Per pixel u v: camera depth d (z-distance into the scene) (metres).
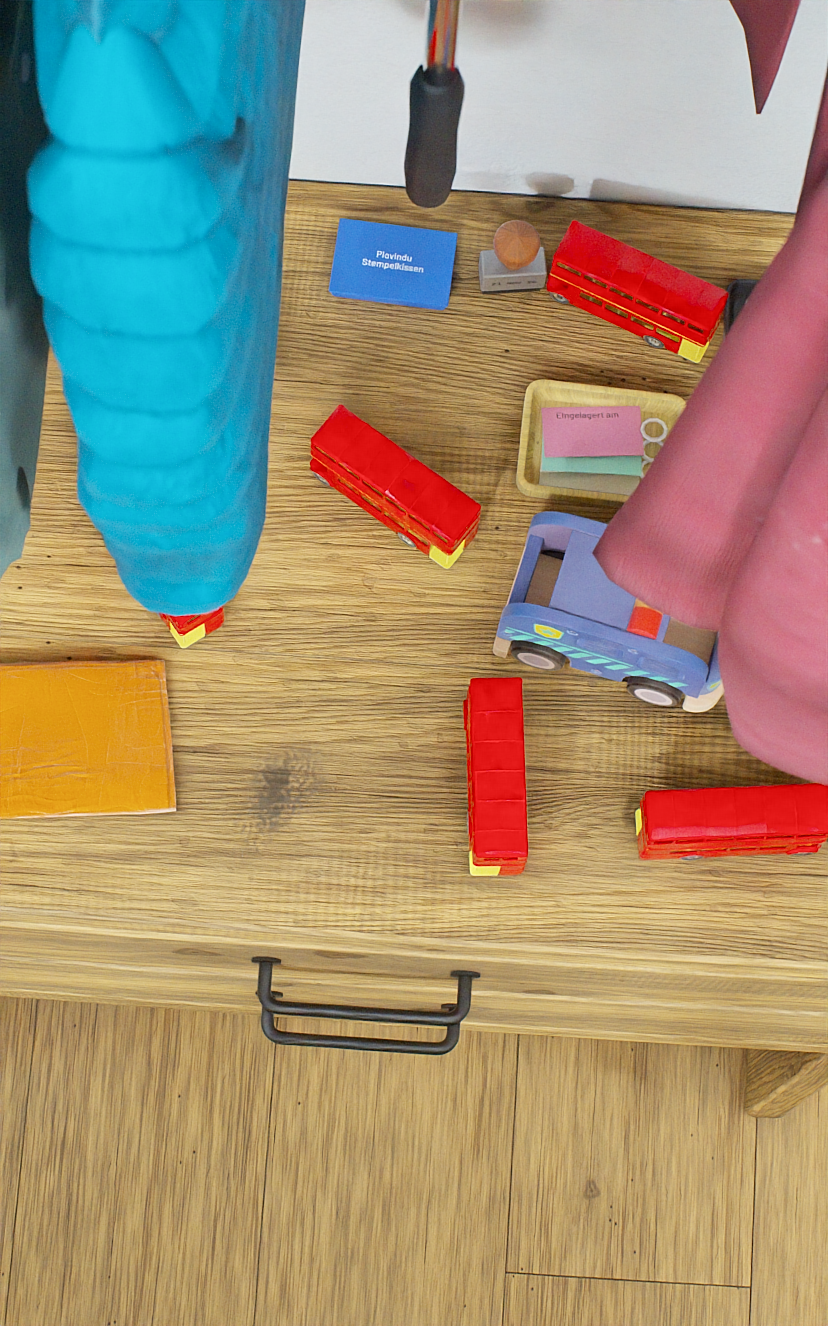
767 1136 2.548
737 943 1.809
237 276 1.010
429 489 1.848
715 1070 2.569
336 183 2.008
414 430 1.934
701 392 1.117
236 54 0.939
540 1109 2.559
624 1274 2.506
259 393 1.173
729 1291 2.499
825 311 0.986
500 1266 2.510
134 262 0.902
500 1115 2.557
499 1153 2.545
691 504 1.180
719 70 1.802
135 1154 2.548
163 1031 2.587
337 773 1.851
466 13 1.758
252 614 1.889
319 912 1.819
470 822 1.815
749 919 1.814
